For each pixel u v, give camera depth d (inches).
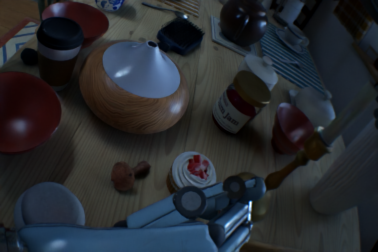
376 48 34.86
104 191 12.50
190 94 19.13
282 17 37.14
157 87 13.47
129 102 12.84
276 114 16.40
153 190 13.17
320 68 50.39
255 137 17.81
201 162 12.76
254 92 14.91
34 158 12.71
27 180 11.80
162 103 13.21
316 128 9.79
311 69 30.08
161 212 5.82
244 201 6.42
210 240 5.17
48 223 5.65
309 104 20.03
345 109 8.27
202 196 6.17
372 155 9.12
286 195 14.66
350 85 37.31
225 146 16.48
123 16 24.32
